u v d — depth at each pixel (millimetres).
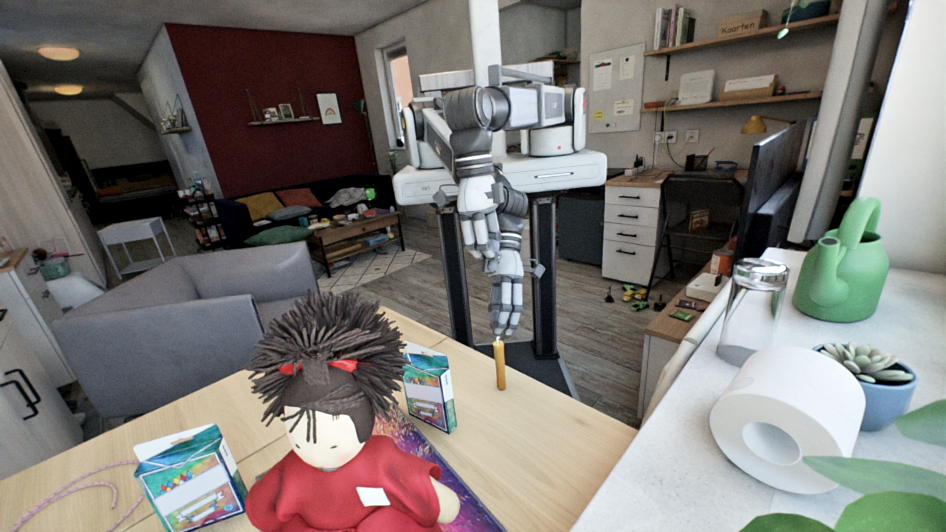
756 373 366
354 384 312
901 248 709
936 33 605
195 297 1783
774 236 1192
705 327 590
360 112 4889
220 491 501
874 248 552
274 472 348
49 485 605
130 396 1400
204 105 4027
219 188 4317
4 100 2737
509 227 698
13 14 3099
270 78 4407
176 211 7259
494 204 595
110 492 579
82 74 5472
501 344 669
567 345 2079
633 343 2034
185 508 492
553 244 1382
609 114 2948
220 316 1326
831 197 816
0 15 3091
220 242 4389
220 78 4077
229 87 4149
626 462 391
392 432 630
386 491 333
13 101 2767
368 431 323
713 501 344
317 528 351
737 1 2221
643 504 348
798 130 1417
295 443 304
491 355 1620
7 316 1381
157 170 8643
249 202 4097
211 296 1828
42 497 584
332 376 304
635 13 2610
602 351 1996
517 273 674
